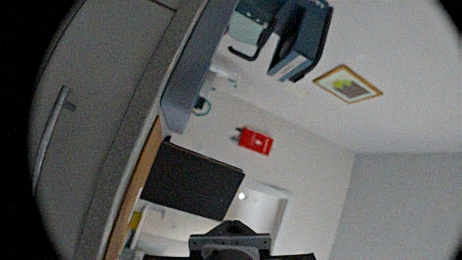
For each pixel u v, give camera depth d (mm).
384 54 766
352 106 1277
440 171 1394
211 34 308
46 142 195
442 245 1181
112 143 235
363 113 1315
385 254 1545
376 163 1972
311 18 568
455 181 1264
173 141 1544
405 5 533
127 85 269
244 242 203
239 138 1747
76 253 210
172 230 3728
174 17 269
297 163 1958
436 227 1275
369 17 631
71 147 238
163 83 263
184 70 291
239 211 4733
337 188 2134
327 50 867
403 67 791
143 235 3155
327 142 2111
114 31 263
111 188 231
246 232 235
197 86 297
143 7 279
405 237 1456
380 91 1005
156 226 3656
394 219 1598
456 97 810
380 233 1662
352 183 2157
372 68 873
